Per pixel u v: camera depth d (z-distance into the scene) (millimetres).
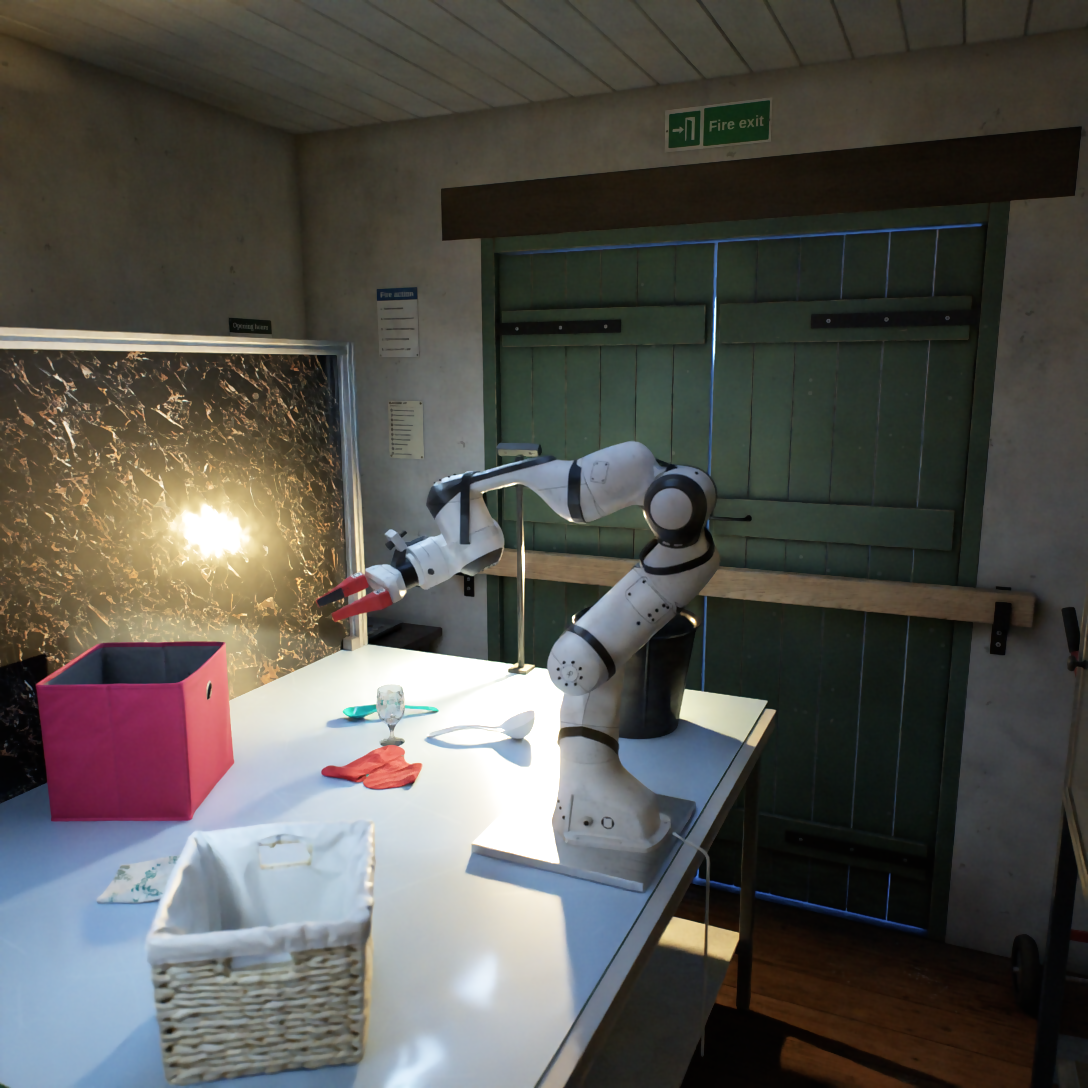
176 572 2231
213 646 1994
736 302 2820
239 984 1098
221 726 1951
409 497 3403
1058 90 2363
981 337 2534
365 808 1828
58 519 1927
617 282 2963
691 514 1464
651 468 1548
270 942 1085
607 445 3076
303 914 1339
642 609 1566
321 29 2297
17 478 1837
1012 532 2588
